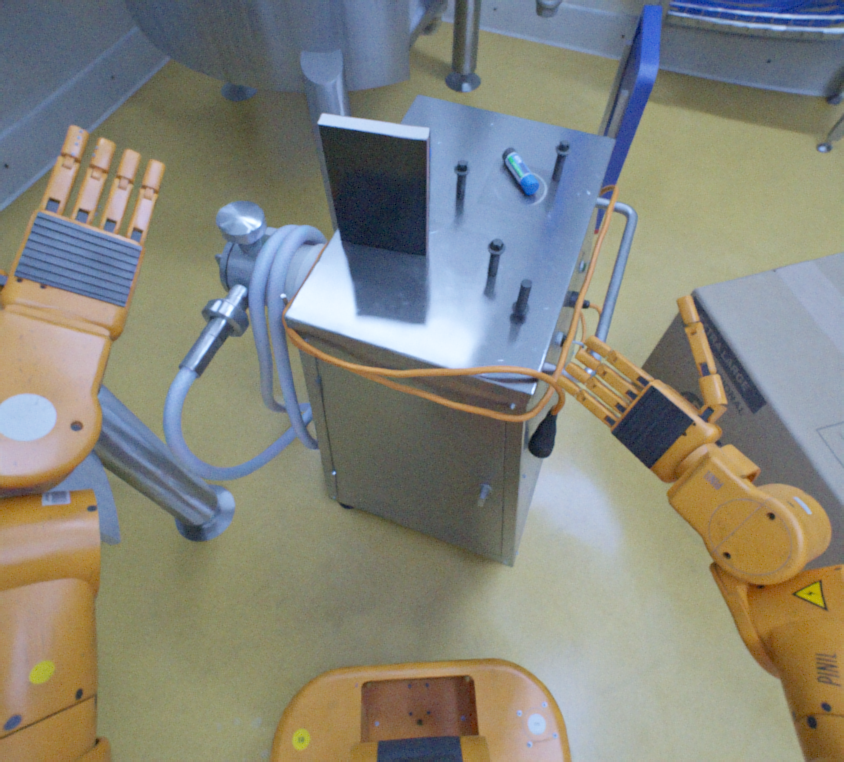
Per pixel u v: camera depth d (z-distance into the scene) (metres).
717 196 2.161
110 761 0.361
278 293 0.950
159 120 2.399
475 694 1.015
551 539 1.516
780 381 1.163
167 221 2.107
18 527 0.352
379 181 0.777
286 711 0.999
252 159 2.277
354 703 1.000
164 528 1.536
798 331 1.224
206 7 1.344
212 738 1.298
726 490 0.511
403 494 1.255
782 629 0.488
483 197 0.951
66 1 2.174
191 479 1.334
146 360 1.804
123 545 1.514
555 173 0.958
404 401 0.918
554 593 1.448
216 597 1.448
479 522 1.223
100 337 0.391
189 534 1.522
